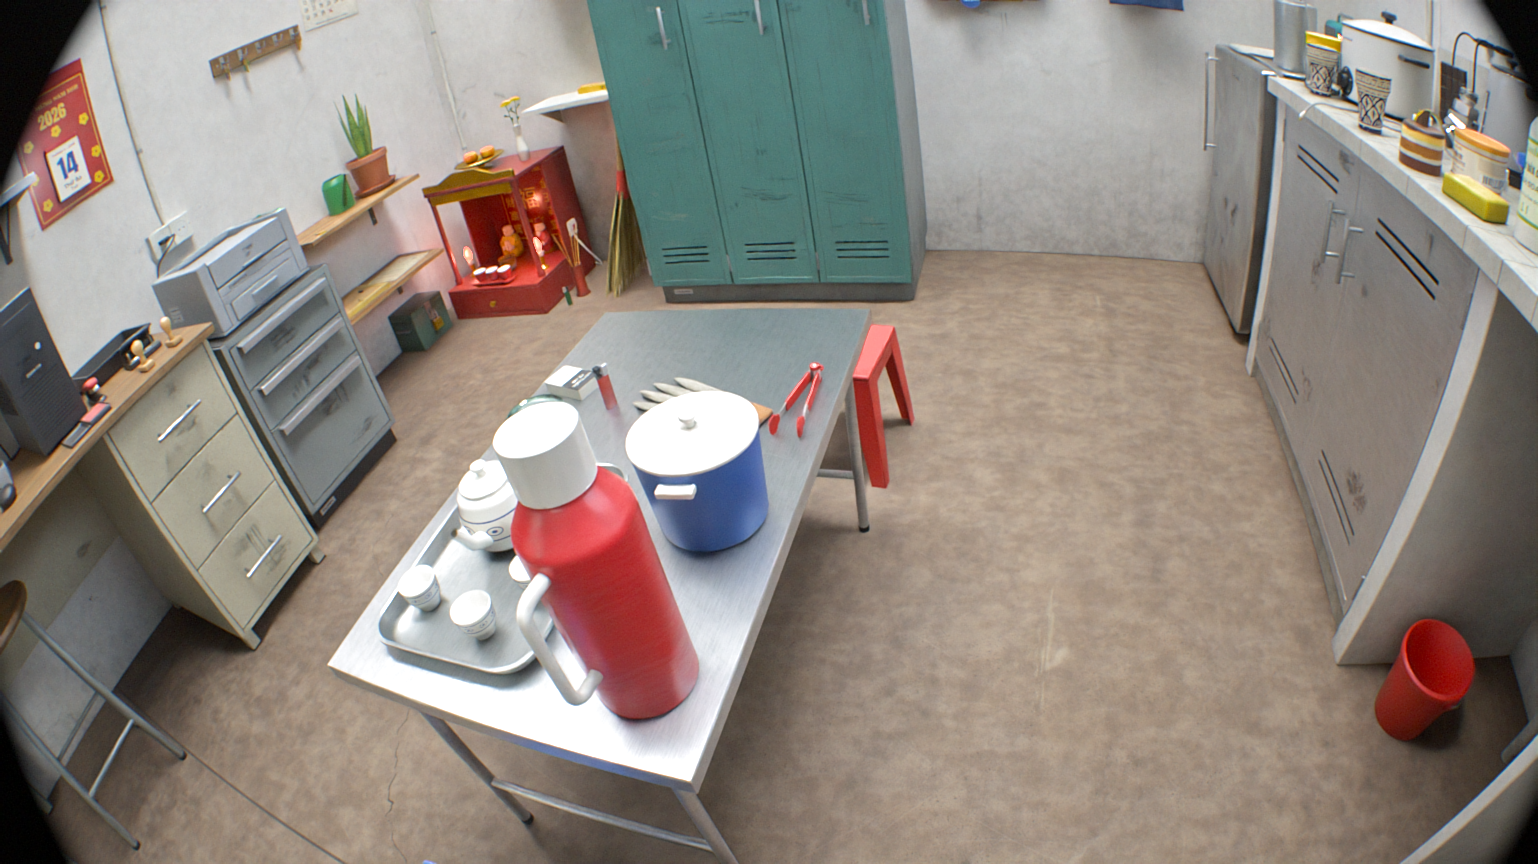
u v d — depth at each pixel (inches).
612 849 42.42
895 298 93.71
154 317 62.62
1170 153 84.52
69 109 43.21
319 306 70.62
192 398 51.83
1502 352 24.88
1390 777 33.90
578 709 28.80
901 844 40.48
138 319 60.26
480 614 33.03
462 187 98.57
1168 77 77.98
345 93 86.73
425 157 106.53
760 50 75.60
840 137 80.31
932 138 93.92
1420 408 32.94
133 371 48.88
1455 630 34.26
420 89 101.93
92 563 53.38
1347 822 32.87
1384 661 40.70
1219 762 39.64
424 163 106.58
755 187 87.20
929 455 68.93
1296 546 51.91
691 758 26.42
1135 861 36.06
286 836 42.84
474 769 39.36
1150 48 76.36
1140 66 78.42
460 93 105.65
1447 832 21.95
